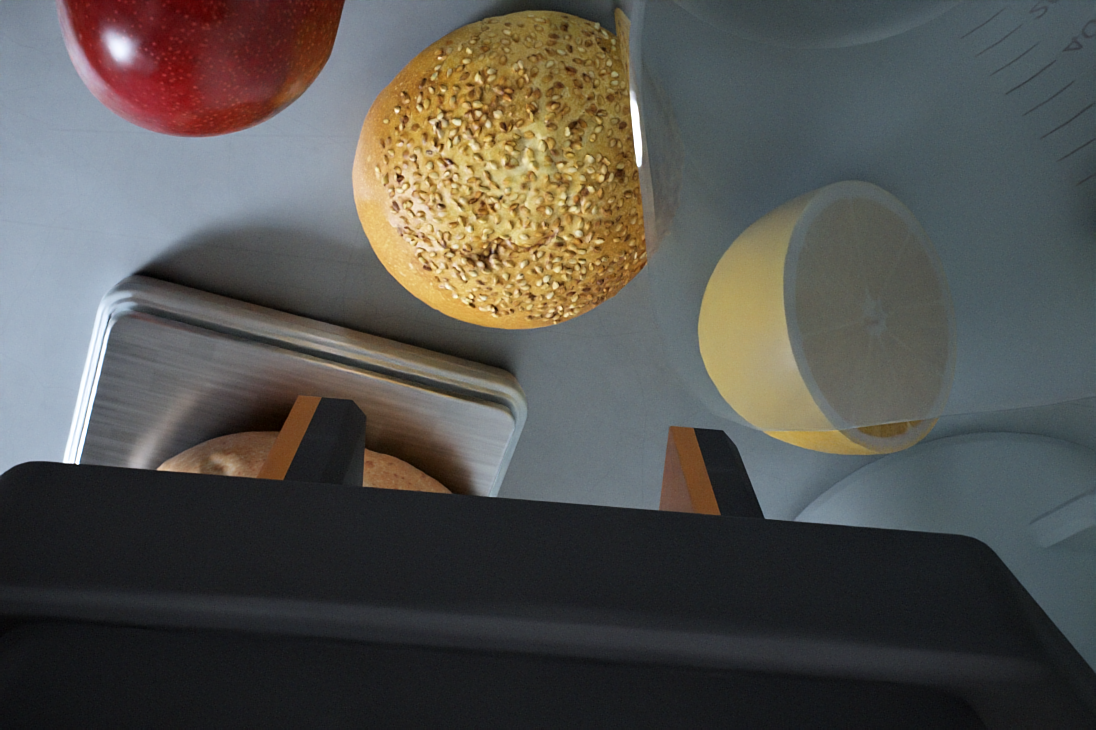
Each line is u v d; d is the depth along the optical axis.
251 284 0.397
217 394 0.389
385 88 0.362
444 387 0.398
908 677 0.133
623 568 0.142
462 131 0.346
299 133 0.378
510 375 0.408
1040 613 0.153
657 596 0.138
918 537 0.153
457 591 0.136
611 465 0.429
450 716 0.123
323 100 0.374
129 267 0.392
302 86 0.327
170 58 0.305
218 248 0.391
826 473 0.434
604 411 0.421
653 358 0.414
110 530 0.140
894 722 0.128
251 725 0.120
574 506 0.152
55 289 0.394
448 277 0.363
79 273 0.392
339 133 0.378
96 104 0.371
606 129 0.348
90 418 0.391
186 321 0.385
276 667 0.127
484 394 0.400
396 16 0.365
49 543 0.137
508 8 0.366
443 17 0.366
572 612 0.134
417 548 0.142
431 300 0.375
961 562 0.149
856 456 0.432
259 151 0.379
